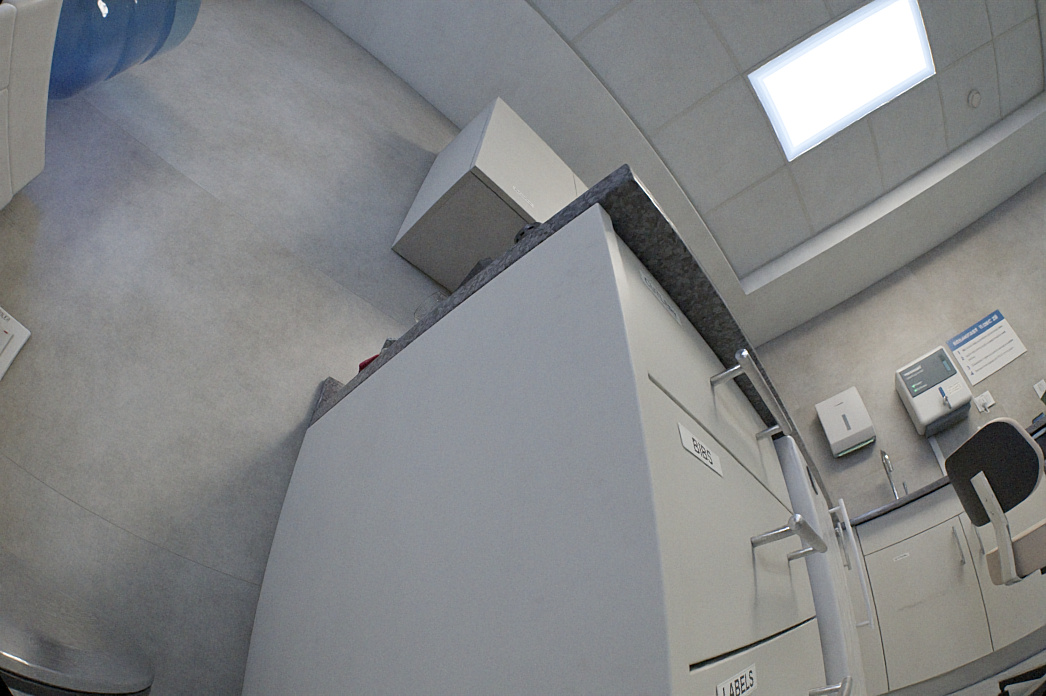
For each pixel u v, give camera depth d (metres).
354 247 0.881
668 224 0.320
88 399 0.342
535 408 0.231
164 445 0.414
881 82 1.346
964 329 1.561
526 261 0.338
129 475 0.356
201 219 0.590
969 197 1.553
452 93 1.536
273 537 0.482
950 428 1.443
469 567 0.198
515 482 0.210
